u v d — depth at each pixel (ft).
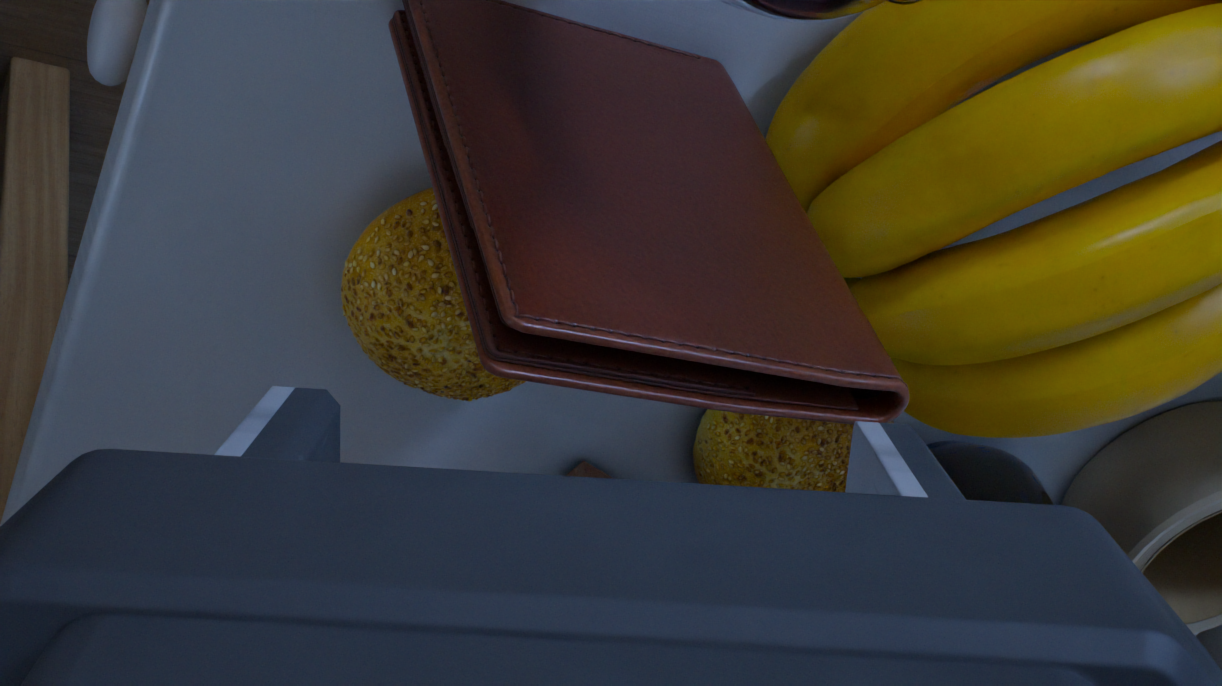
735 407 1.057
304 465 0.437
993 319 1.337
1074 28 1.334
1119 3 1.329
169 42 1.250
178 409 1.523
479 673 0.354
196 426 1.544
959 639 0.374
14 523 0.417
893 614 0.376
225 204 1.372
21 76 3.789
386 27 1.292
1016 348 1.351
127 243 1.373
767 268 1.139
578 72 1.255
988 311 1.337
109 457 0.434
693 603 0.375
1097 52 1.275
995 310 1.334
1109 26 1.349
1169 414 1.939
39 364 3.078
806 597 0.382
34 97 3.746
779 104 1.455
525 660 0.361
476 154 1.086
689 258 1.101
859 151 1.384
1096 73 1.268
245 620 0.370
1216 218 1.311
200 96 1.291
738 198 1.205
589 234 1.067
